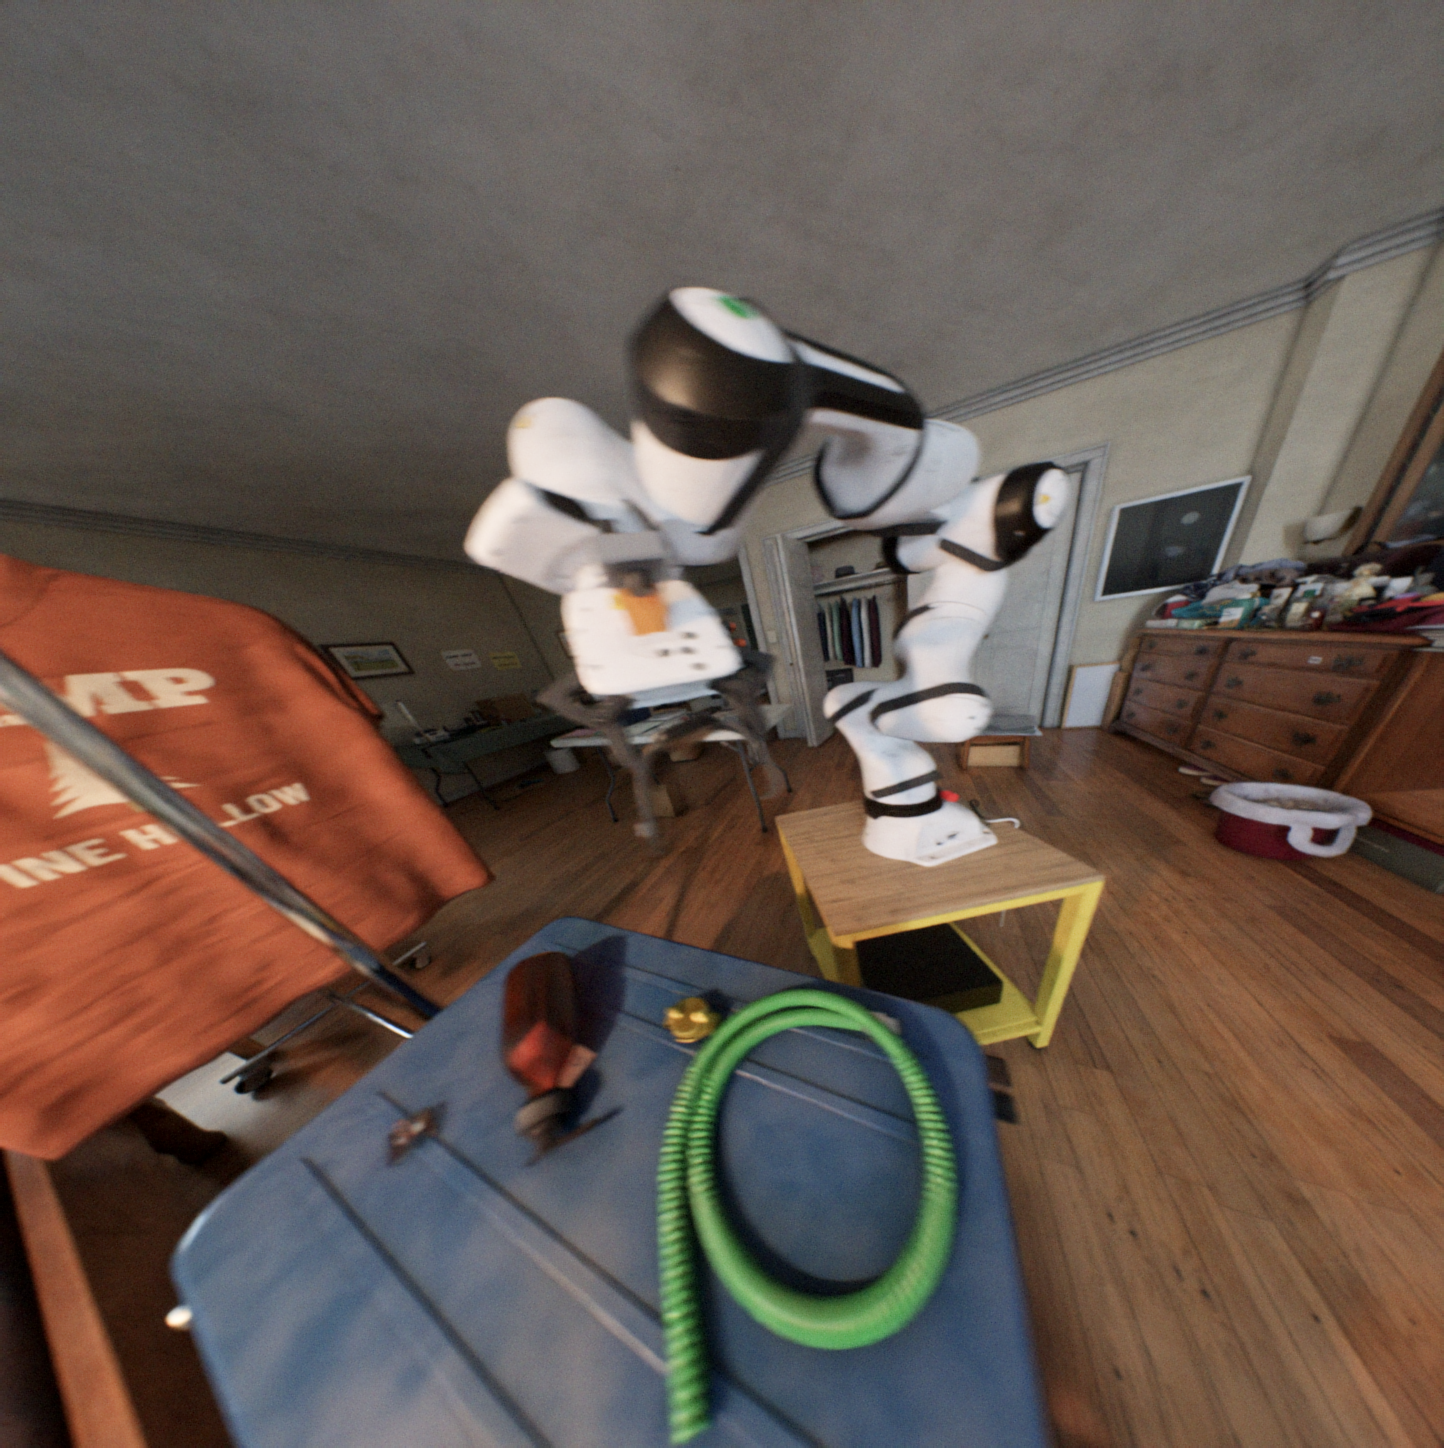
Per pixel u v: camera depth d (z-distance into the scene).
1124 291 1.374
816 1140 0.259
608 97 0.713
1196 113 0.878
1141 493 1.925
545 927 0.522
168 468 1.522
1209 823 1.380
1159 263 1.277
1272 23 0.751
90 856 0.345
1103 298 1.392
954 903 0.500
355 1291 0.224
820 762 2.686
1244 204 1.116
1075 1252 0.523
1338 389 1.501
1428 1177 0.540
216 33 0.585
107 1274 0.394
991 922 1.094
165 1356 0.351
